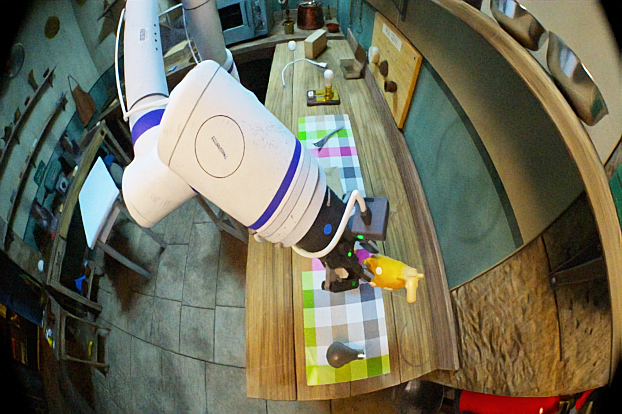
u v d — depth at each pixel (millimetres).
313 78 1019
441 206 476
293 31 1391
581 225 70
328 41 1286
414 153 612
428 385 802
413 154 620
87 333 814
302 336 485
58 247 629
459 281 388
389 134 774
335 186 552
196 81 122
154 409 829
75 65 760
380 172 714
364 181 698
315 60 1132
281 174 170
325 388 419
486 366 241
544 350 103
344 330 488
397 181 695
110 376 829
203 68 127
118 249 1476
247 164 153
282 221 183
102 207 787
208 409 935
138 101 200
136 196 203
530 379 112
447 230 449
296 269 569
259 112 163
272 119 175
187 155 133
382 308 507
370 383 418
